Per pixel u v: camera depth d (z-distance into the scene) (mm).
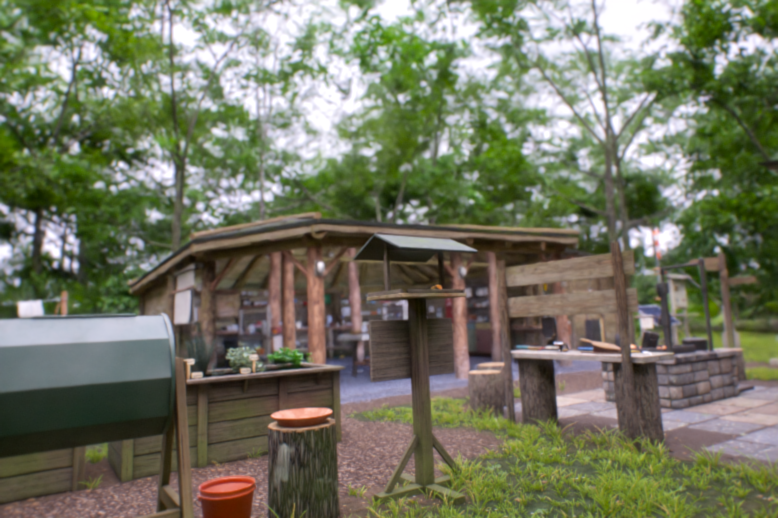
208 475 3451
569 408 5372
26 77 37604
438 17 38507
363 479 3212
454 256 8703
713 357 5529
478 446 3916
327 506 2499
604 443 3830
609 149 22529
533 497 2778
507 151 22037
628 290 3773
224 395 3819
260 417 3946
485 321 12851
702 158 26254
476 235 8546
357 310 13024
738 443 3732
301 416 2767
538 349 4560
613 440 3681
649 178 30814
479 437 4220
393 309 13076
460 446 3952
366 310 15563
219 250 8002
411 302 3070
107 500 3025
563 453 3595
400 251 3241
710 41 15760
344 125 44202
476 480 3104
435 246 2953
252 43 47281
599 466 3298
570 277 4183
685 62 15481
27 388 1687
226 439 3789
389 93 24362
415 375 3012
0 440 1683
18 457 3119
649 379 3786
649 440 3731
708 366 5496
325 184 31533
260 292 13880
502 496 2812
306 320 14719
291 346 8487
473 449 3847
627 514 2424
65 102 26624
